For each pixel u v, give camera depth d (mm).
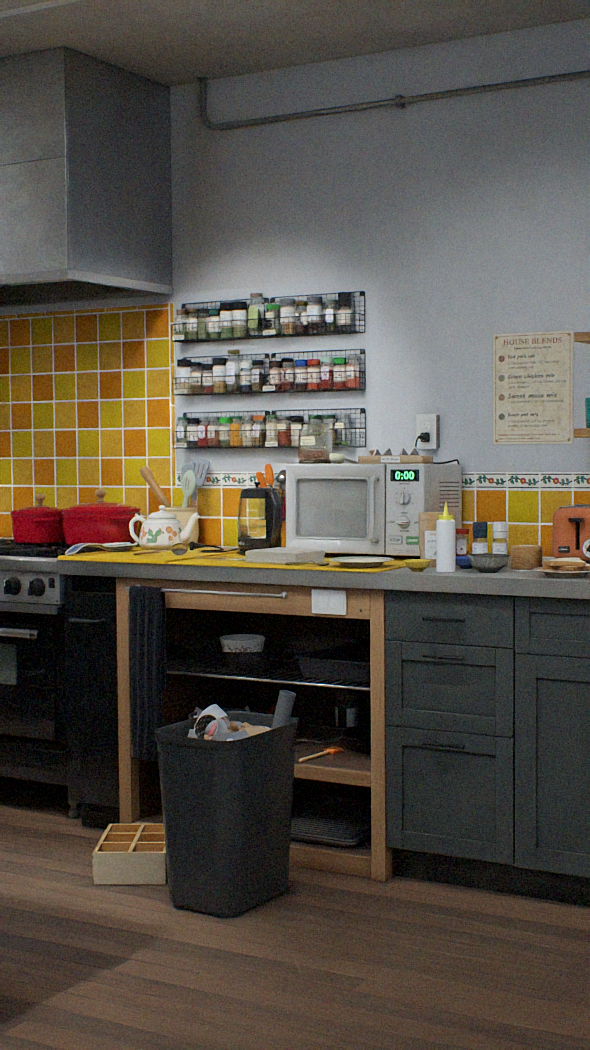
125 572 4492
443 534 4019
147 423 5261
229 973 3407
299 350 4933
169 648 4702
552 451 4492
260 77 4955
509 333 4543
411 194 4690
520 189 4500
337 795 4862
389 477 4404
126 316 5284
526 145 4483
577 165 4404
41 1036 3049
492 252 4558
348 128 4794
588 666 3770
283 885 3996
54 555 4798
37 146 4684
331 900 3952
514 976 3373
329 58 4791
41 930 3724
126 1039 3030
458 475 4581
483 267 4576
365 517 4466
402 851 4161
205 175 5090
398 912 3845
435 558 4187
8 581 4708
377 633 4081
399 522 4363
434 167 4644
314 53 4729
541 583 3798
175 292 5181
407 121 4684
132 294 5182
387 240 4742
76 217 4683
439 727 3999
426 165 4658
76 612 4631
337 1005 3206
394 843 4089
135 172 4966
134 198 4964
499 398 4568
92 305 5373
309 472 4545
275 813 3936
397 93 4697
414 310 4706
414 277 4700
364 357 4802
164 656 4430
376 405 4794
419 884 4091
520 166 4496
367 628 4839
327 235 4855
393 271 4737
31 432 5542
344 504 4815
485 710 3934
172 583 4433
